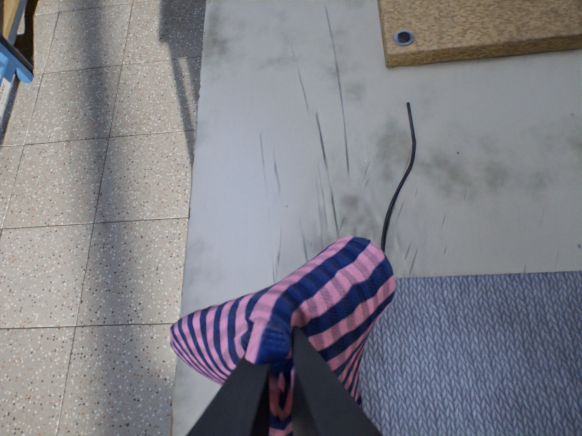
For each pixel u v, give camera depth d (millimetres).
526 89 336
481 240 295
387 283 121
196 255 319
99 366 1151
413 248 299
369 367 268
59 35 1676
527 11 342
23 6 1585
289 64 378
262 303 95
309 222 317
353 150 336
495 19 343
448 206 308
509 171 312
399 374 264
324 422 65
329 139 342
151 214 1311
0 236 1355
